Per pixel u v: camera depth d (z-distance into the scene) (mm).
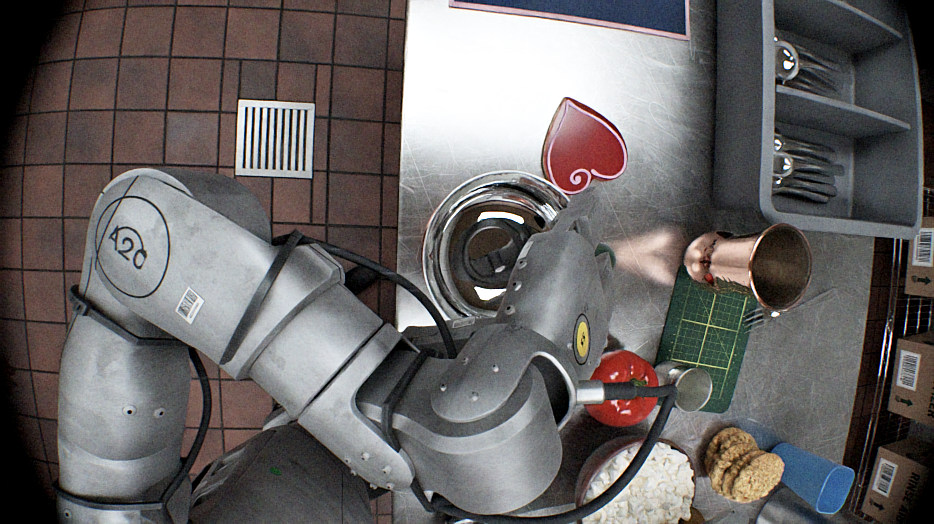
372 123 1277
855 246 575
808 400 578
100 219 166
